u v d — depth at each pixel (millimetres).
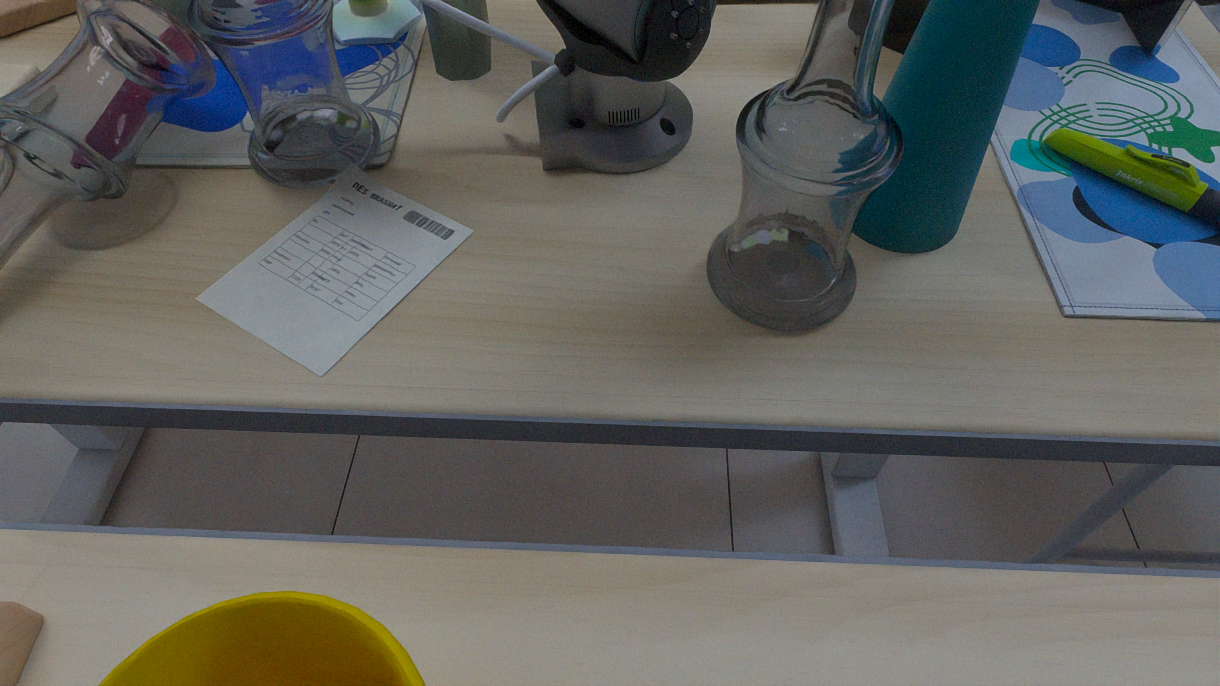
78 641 253
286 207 469
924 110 382
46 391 386
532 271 436
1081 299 418
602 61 440
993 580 265
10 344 404
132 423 397
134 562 270
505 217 463
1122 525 1115
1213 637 253
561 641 253
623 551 275
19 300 423
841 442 381
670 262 440
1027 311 417
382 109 525
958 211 430
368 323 412
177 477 1166
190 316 416
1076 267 433
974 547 1095
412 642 253
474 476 1166
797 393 384
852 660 249
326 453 1191
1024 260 440
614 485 1156
